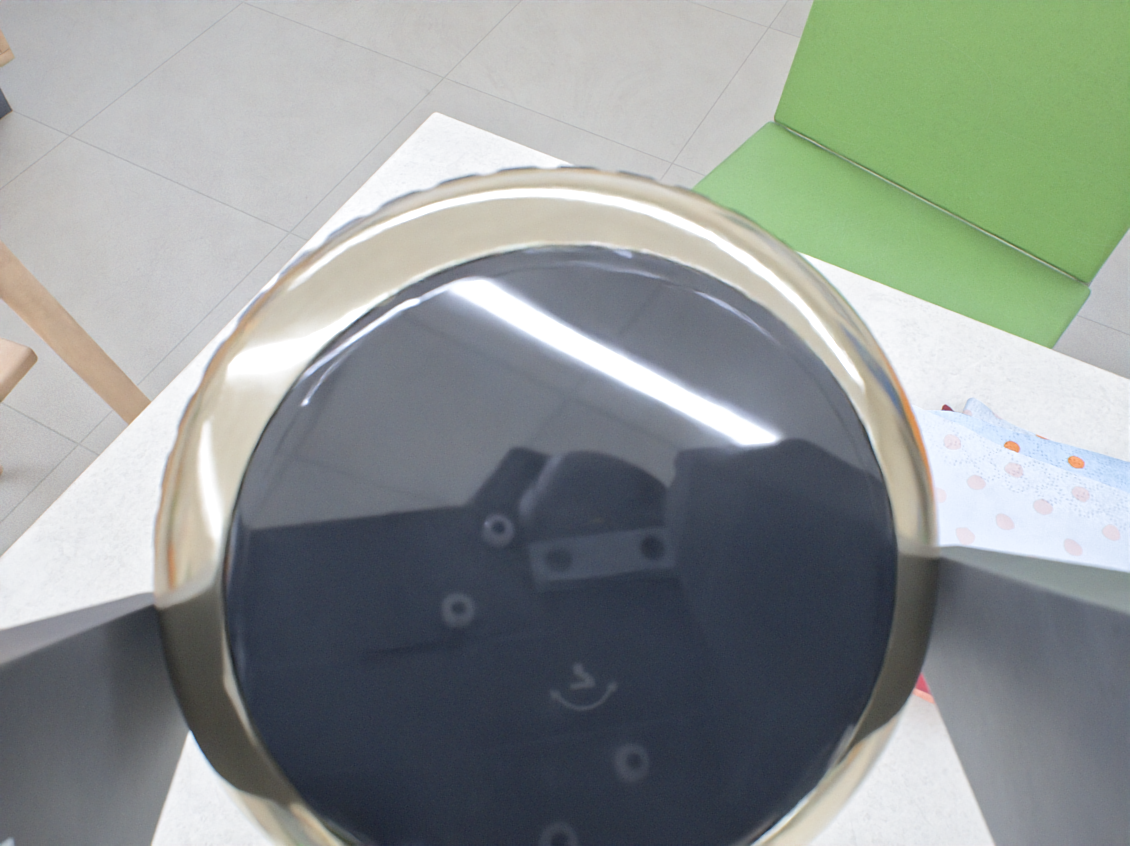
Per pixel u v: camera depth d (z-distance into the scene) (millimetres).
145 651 95
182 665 85
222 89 1853
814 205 1057
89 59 1890
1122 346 1567
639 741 87
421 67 1914
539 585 84
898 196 1071
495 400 83
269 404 82
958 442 527
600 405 84
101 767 85
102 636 86
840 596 88
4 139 1751
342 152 1764
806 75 1071
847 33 1017
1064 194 963
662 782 88
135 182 1700
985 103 965
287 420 81
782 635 88
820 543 88
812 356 87
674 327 85
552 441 84
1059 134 936
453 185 87
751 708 88
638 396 84
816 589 88
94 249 1606
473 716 85
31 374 1457
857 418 88
